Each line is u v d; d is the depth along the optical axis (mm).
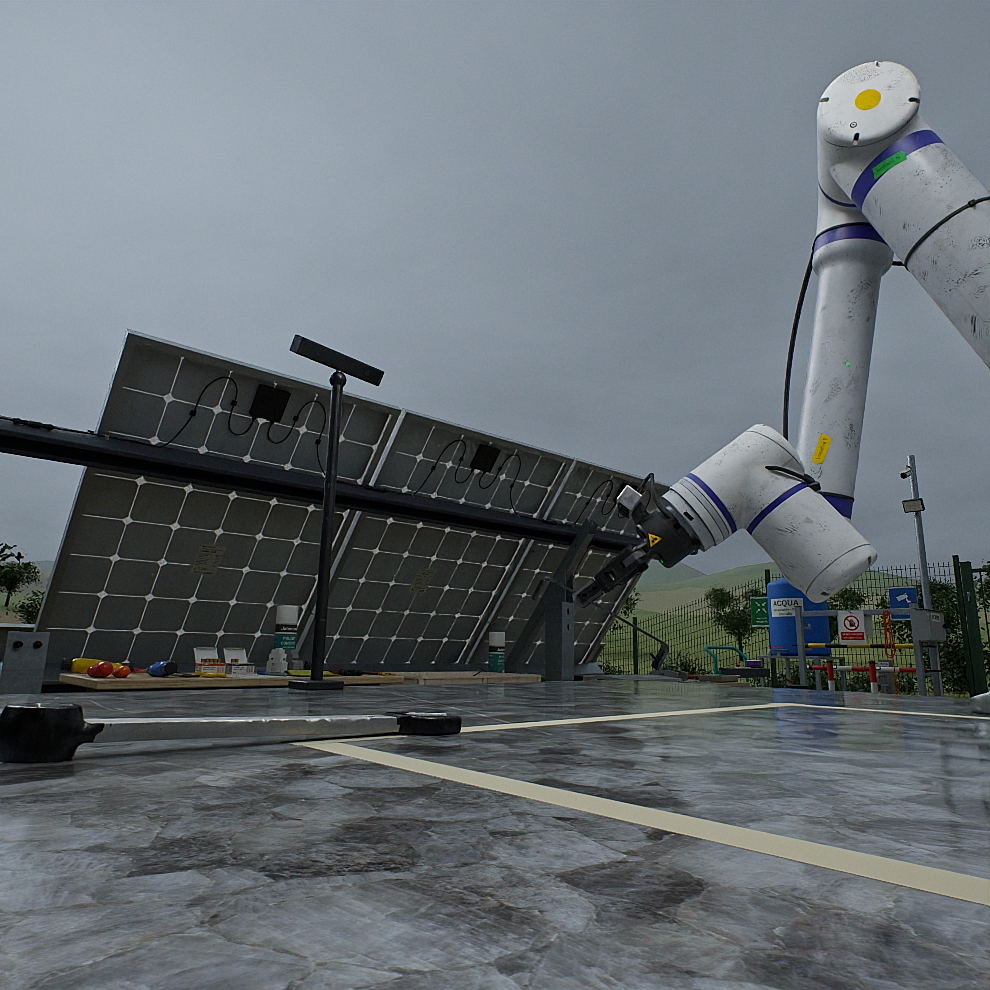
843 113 915
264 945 146
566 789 316
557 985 130
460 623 3648
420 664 3569
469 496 3224
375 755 404
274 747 430
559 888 184
